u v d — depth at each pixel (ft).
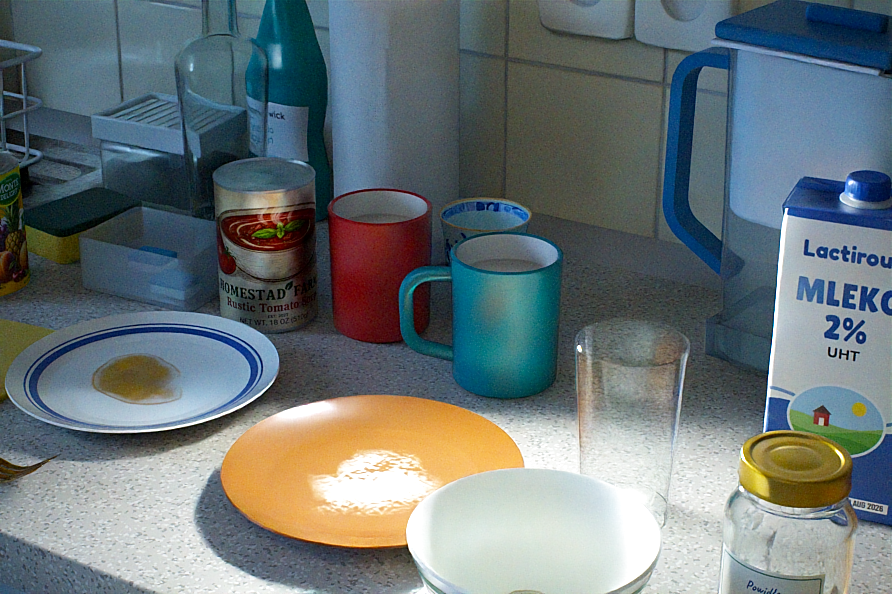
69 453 3.531
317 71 4.677
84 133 5.527
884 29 3.582
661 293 4.377
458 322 3.767
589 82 4.499
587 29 4.392
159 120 4.903
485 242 3.880
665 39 4.280
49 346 3.906
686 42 4.250
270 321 4.102
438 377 3.892
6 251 4.277
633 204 4.550
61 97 5.616
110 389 3.756
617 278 4.471
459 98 4.745
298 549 3.182
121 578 3.084
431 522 2.945
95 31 5.430
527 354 3.737
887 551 3.192
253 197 3.976
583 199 4.632
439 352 3.838
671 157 4.012
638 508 2.936
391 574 3.103
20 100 5.740
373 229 3.932
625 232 4.574
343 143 4.437
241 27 5.092
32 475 3.442
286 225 4.022
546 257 3.849
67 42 5.516
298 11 4.641
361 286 3.999
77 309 4.247
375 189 4.164
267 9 4.653
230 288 4.102
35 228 4.553
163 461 3.502
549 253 3.836
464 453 3.480
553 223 4.672
